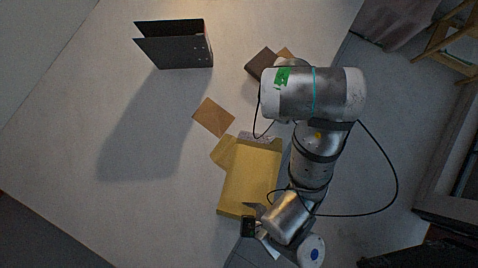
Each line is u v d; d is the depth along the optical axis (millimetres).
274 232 628
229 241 1080
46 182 1138
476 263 1318
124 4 1301
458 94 1914
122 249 1080
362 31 1909
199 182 1128
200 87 1210
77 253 1745
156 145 1162
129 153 1157
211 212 1103
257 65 1145
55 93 1216
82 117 1192
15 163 1156
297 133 497
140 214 1106
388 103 1909
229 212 1008
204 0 1298
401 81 1940
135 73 1229
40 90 1220
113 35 1269
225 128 1169
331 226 1752
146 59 1242
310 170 512
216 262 1065
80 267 1729
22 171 1149
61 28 1196
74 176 1141
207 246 1077
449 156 1712
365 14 1730
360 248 1723
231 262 1719
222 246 1076
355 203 1778
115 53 1251
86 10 1269
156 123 1181
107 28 1277
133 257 1074
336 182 1807
